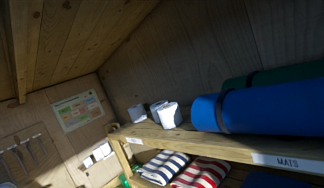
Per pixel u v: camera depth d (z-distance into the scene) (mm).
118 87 1728
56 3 640
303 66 572
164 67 1193
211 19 853
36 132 1528
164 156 1318
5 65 900
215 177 929
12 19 510
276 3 663
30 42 804
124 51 1437
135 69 1426
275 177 784
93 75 1906
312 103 395
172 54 1103
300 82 447
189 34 967
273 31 702
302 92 418
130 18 1049
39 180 1504
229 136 617
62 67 1322
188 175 1011
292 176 811
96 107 1884
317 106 389
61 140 1650
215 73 948
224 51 869
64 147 1659
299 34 652
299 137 479
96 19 878
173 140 752
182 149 724
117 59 1552
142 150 1885
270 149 476
